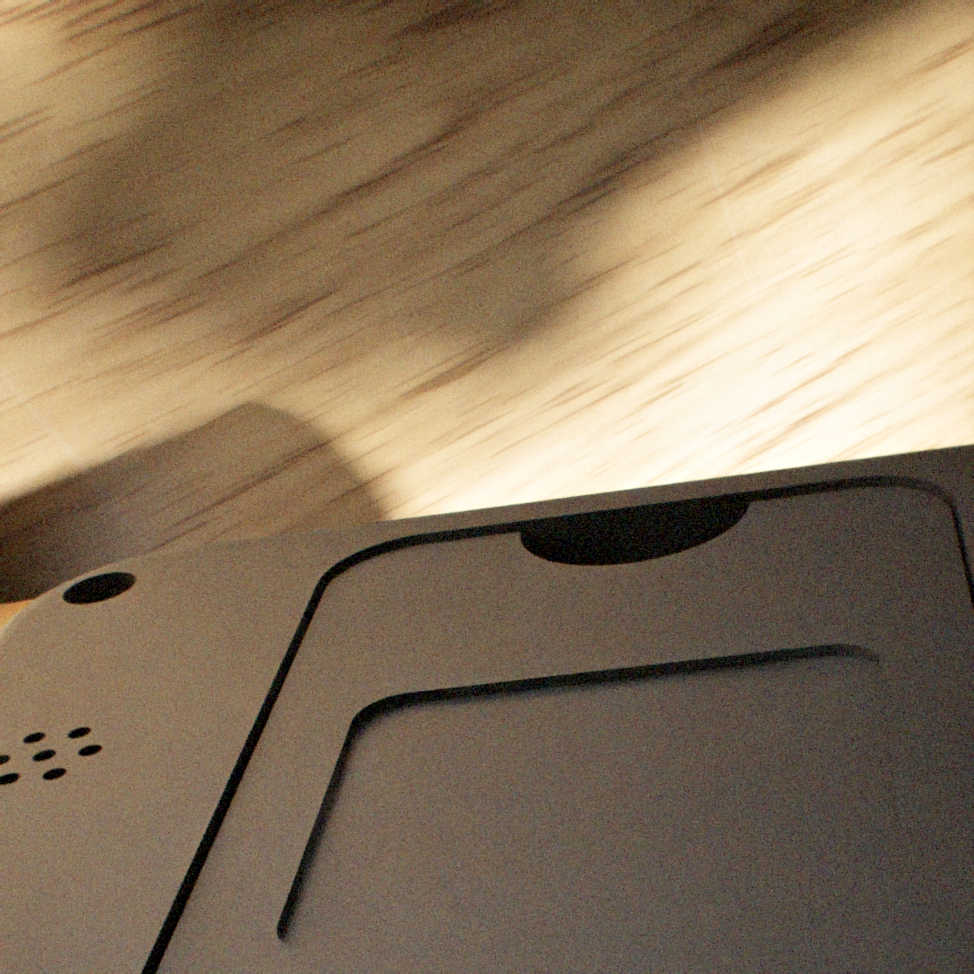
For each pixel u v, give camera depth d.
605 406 0.221
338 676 0.101
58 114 0.159
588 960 0.075
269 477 0.199
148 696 0.102
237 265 0.179
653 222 0.205
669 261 0.211
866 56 0.206
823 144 0.212
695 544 0.113
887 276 0.234
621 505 0.113
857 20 0.202
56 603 0.116
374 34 0.171
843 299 0.232
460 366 0.204
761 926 0.075
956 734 0.085
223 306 0.181
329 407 0.198
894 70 0.210
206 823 0.089
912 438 0.260
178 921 0.084
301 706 0.099
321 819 0.090
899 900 0.075
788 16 0.196
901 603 0.097
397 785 0.091
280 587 0.112
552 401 0.216
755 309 0.224
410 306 0.194
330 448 0.202
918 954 0.072
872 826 0.081
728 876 0.080
